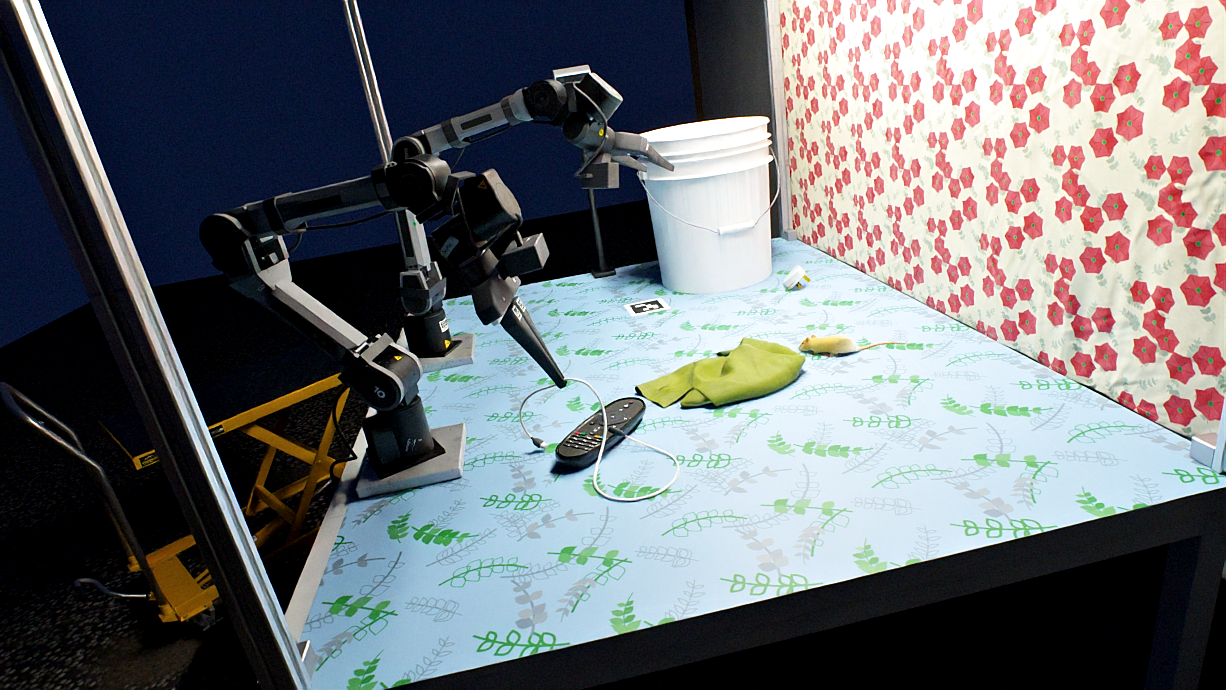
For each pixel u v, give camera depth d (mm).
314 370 2342
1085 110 885
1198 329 793
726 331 1379
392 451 1015
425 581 798
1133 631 1060
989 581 748
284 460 3189
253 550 614
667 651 710
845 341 1185
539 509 900
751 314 1447
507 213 876
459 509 928
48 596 2457
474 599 758
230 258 923
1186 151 762
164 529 2773
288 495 2656
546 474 978
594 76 1207
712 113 2850
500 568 800
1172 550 822
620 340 1420
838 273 1612
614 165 1291
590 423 1048
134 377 526
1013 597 1366
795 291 1540
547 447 1050
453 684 669
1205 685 943
